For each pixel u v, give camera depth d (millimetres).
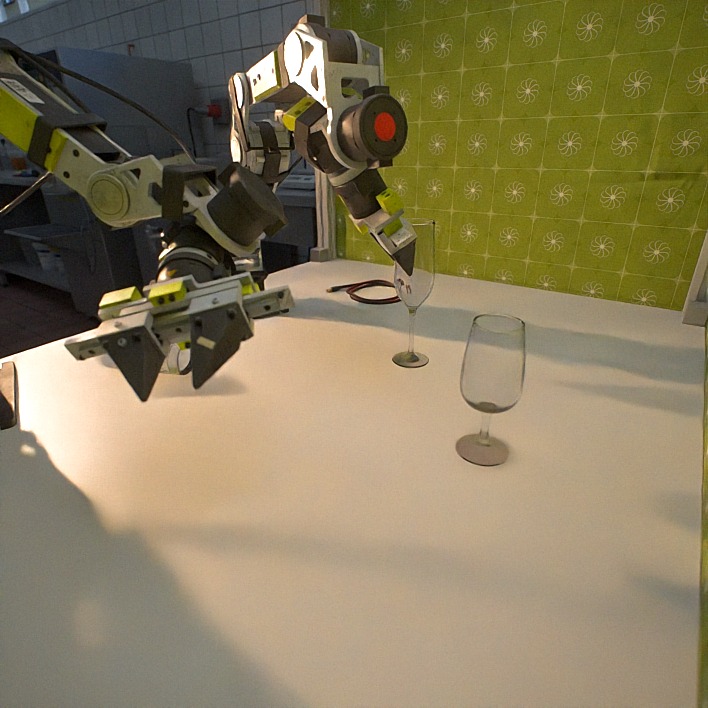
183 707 280
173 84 2445
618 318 879
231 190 429
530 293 1029
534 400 607
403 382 658
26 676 298
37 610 341
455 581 359
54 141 413
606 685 288
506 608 338
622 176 888
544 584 355
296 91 590
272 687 291
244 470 485
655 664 299
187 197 421
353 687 290
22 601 347
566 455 501
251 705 281
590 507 429
